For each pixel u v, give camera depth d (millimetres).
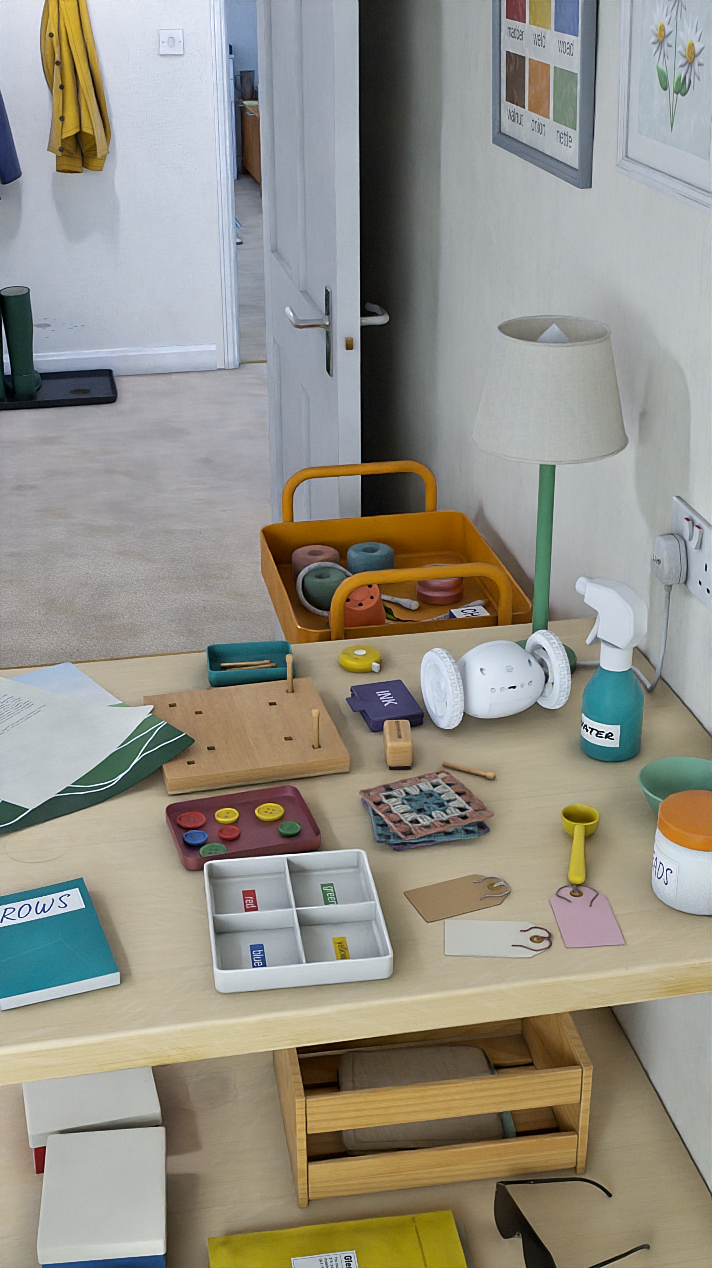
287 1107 1888
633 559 1935
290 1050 1847
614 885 1476
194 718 1738
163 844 1547
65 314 6044
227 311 6140
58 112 5588
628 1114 1975
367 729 1754
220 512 4803
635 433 1891
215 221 6006
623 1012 2122
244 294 7369
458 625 2177
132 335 6125
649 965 1368
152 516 4777
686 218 1686
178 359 6180
